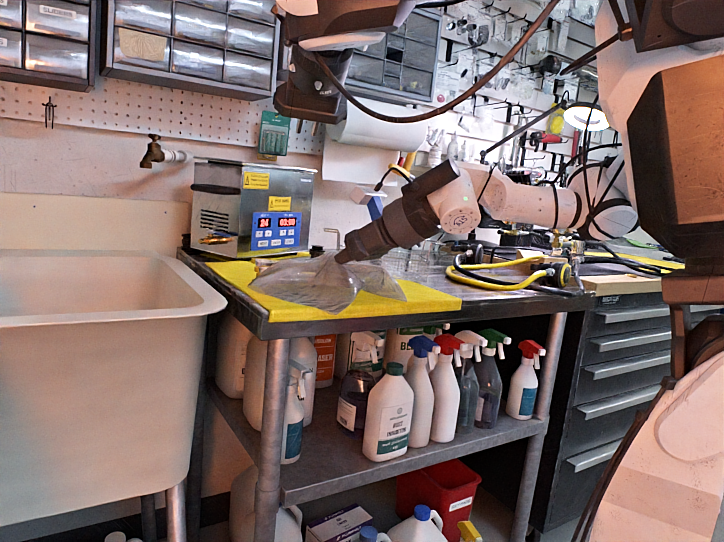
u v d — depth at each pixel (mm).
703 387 468
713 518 488
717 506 478
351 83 1331
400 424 1081
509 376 1602
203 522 1554
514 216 838
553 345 1335
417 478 1592
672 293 501
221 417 1520
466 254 1443
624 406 1533
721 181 435
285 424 1011
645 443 511
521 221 853
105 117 1182
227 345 1287
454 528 1543
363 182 1527
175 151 1216
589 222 820
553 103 1976
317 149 1493
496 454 1648
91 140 1193
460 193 795
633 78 458
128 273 1187
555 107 1691
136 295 1203
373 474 1051
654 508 528
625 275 1520
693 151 443
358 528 1484
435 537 1301
